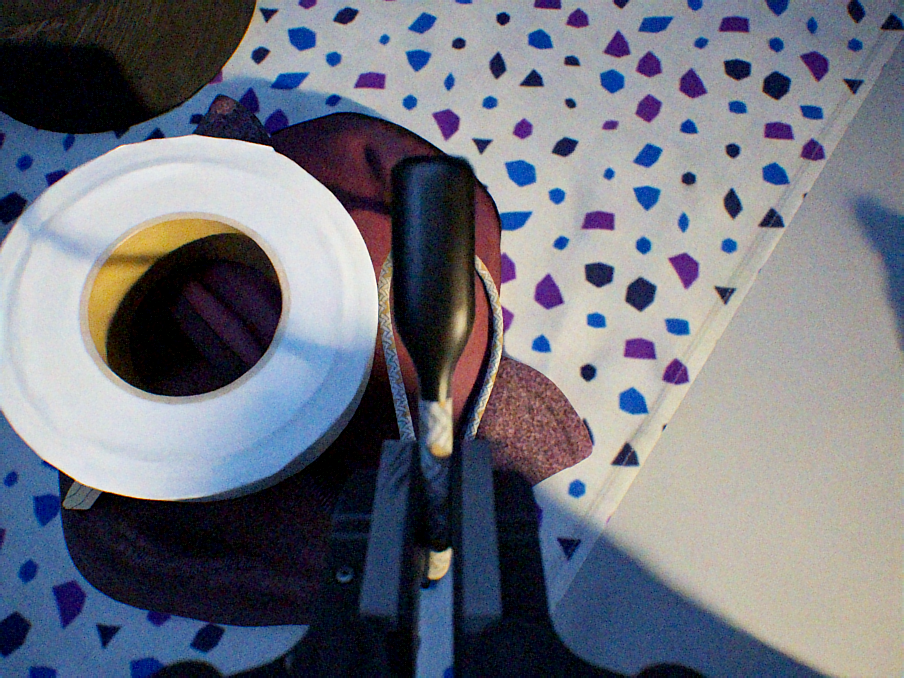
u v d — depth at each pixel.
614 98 0.420
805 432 0.364
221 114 0.408
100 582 0.316
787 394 0.370
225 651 0.335
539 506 0.353
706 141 0.412
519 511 0.107
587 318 0.381
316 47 0.431
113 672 0.333
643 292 0.385
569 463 0.351
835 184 0.404
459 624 0.088
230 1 0.405
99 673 0.333
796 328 0.380
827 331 0.380
